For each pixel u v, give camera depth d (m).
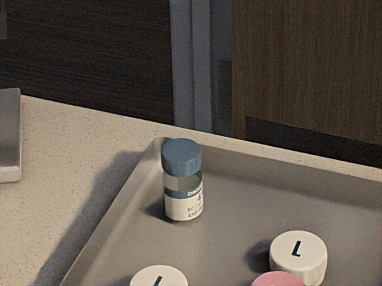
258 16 1.864
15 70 2.601
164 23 2.748
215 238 0.644
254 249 0.636
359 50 1.819
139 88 2.527
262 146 0.719
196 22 1.962
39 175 0.702
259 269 0.623
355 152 1.911
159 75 2.567
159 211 0.664
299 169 0.665
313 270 0.602
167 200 0.646
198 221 0.656
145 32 2.718
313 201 0.667
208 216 0.659
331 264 0.624
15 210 0.676
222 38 1.975
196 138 0.728
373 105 1.857
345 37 1.818
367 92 1.850
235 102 1.962
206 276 0.619
